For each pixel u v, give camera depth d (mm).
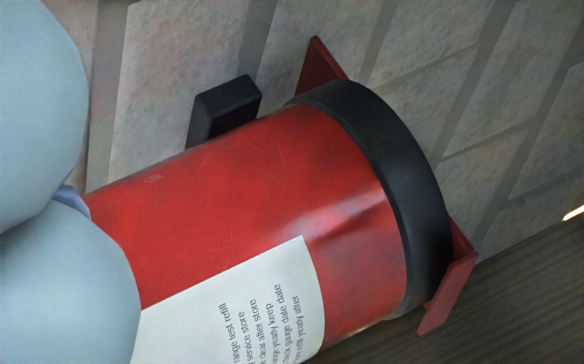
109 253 169
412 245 1015
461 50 1257
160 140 1098
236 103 1062
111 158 1086
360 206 1000
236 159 1003
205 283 958
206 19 1006
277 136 1017
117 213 972
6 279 161
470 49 1264
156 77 1029
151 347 945
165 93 1051
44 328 162
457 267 1016
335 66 1076
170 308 949
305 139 1014
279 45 1085
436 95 1292
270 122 1035
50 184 143
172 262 956
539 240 1702
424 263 1026
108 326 166
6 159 137
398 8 1141
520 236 1699
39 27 141
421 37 1191
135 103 1041
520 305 1660
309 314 994
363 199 1002
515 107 1401
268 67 1101
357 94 1041
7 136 137
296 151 1007
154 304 946
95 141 1057
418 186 1013
